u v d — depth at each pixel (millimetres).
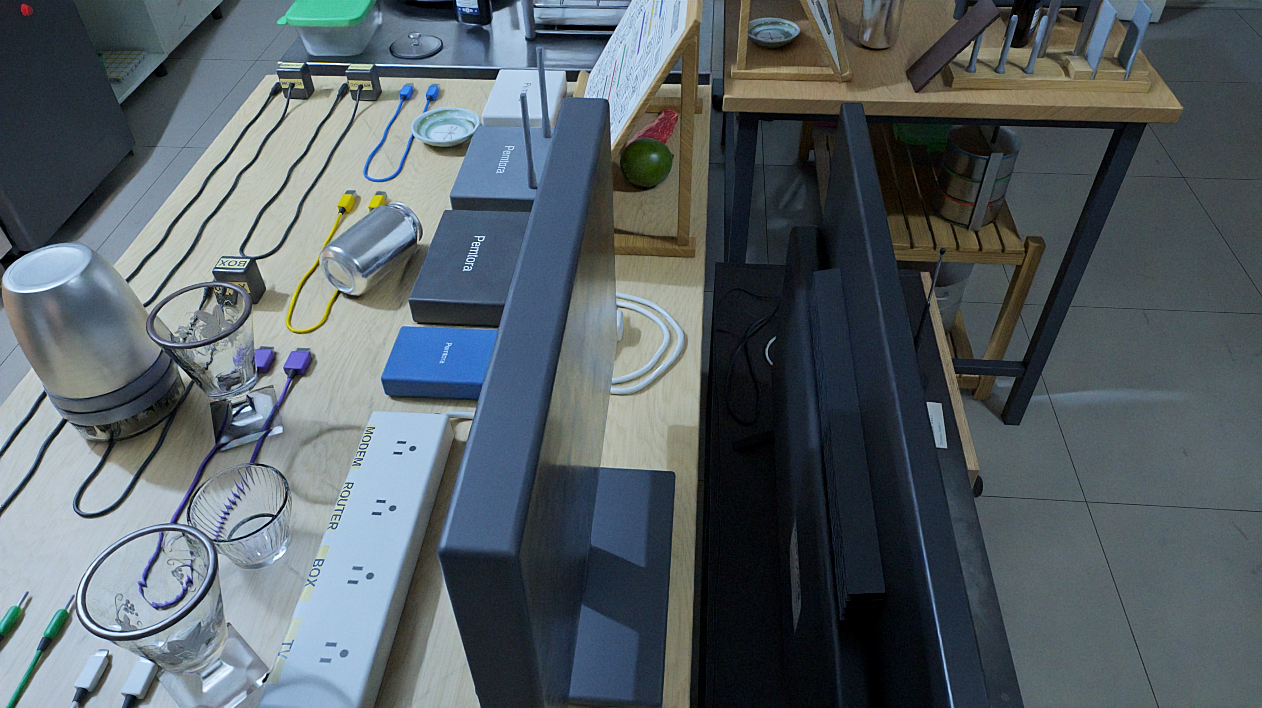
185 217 1137
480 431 427
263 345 961
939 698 509
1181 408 1946
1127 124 1429
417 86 1381
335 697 641
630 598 719
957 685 498
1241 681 1501
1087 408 1951
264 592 743
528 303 494
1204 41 3223
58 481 832
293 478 829
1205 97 2929
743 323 1422
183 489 822
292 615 691
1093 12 1403
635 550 752
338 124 1301
